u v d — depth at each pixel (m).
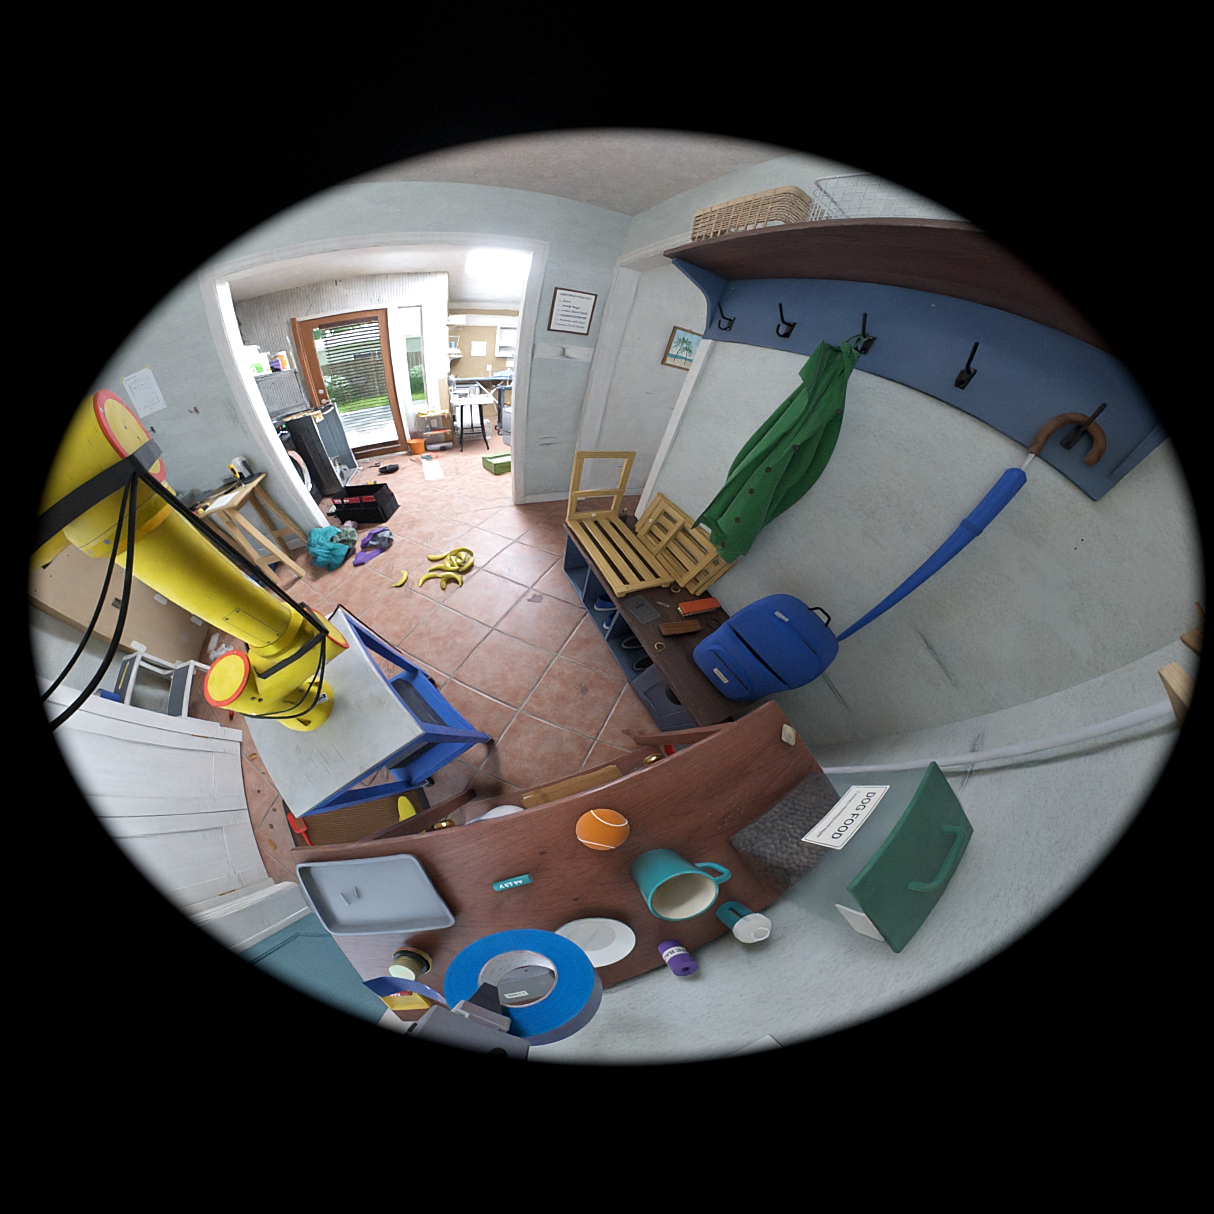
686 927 0.153
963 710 0.358
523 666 1.228
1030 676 0.223
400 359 1.542
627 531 1.257
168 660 0.438
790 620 0.568
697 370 0.707
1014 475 0.182
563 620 1.441
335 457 1.878
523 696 1.131
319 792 0.256
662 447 1.055
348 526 1.419
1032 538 0.205
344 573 1.328
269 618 0.222
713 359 0.645
